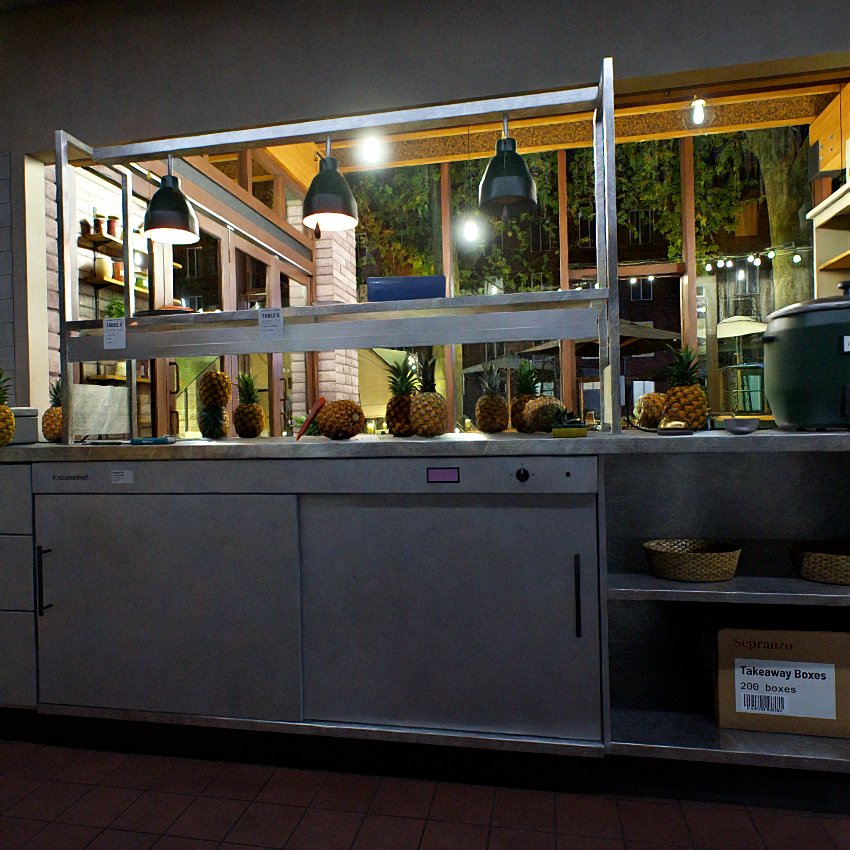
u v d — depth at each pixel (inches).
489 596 61.25
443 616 62.16
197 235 82.19
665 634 83.49
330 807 59.51
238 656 65.65
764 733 60.08
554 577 60.03
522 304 67.36
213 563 66.17
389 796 61.03
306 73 90.57
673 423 59.55
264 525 65.01
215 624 66.15
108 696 68.70
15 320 100.40
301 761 66.88
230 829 56.62
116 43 96.62
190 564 66.69
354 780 63.89
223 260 175.31
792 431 63.20
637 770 60.15
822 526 79.72
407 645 62.89
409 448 61.59
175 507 67.01
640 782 60.10
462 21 86.10
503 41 85.01
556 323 64.95
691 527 82.80
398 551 63.03
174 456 66.61
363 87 88.90
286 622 64.58
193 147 80.32
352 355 263.24
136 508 67.93
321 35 90.10
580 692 59.60
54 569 69.98
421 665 62.62
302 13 90.65
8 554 71.11
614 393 64.96
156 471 67.30
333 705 64.45
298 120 91.20
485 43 85.49
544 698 60.26
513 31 84.75
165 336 73.78
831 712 58.93
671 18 80.79
